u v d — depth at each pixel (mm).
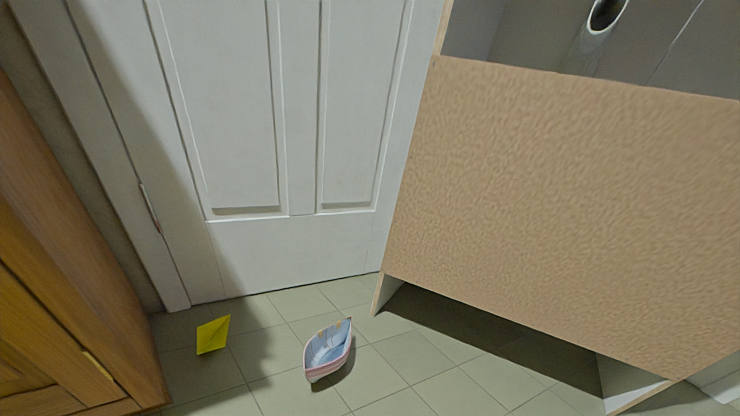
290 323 781
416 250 646
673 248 443
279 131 586
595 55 464
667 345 533
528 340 874
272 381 632
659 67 545
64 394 381
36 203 292
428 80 450
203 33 441
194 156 547
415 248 644
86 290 331
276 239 753
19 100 392
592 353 870
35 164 342
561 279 545
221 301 810
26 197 273
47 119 432
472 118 454
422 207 579
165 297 711
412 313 895
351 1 498
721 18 486
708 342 500
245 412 568
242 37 465
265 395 603
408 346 778
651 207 425
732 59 505
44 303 294
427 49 608
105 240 577
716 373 775
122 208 542
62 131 447
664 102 359
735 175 370
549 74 388
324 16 497
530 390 720
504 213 518
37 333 311
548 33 580
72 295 301
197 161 555
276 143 599
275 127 578
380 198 822
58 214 348
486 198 516
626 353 577
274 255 784
